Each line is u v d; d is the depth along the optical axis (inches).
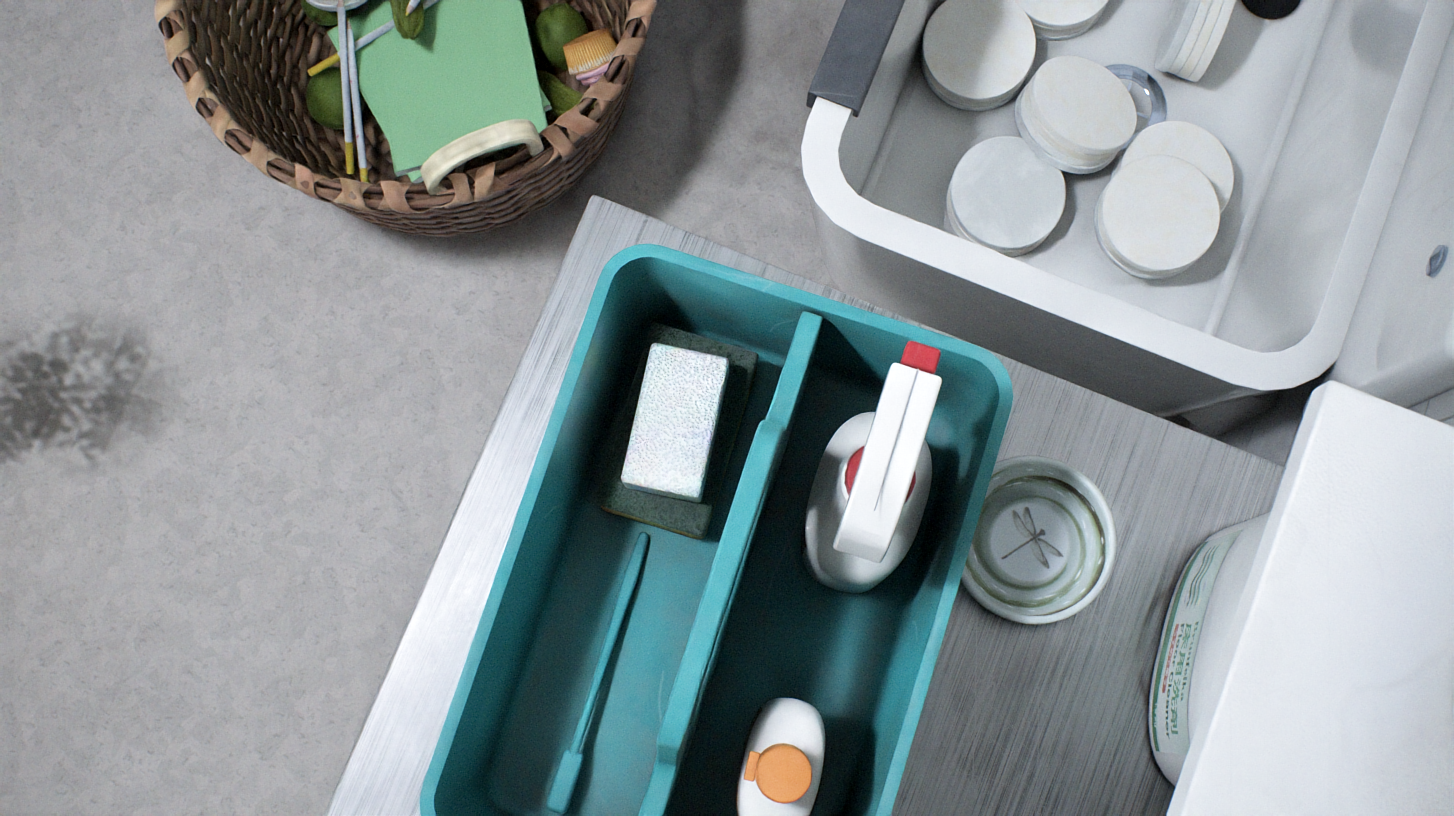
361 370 74.05
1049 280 49.59
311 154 74.30
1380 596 23.65
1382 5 55.66
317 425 73.61
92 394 73.90
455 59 72.68
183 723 71.29
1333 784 23.18
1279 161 60.47
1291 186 57.66
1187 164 57.86
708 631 30.80
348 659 71.76
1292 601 23.64
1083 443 39.56
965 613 38.85
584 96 63.09
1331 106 56.79
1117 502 39.30
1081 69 59.91
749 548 34.86
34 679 71.65
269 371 74.06
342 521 72.84
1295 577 23.70
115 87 76.49
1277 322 53.05
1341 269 49.62
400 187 62.24
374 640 71.90
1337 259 49.76
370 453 73.38
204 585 72.36
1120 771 38.18
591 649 38.61
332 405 73.77
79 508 72.98
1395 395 44.31
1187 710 34.83
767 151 75.83
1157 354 49.24
